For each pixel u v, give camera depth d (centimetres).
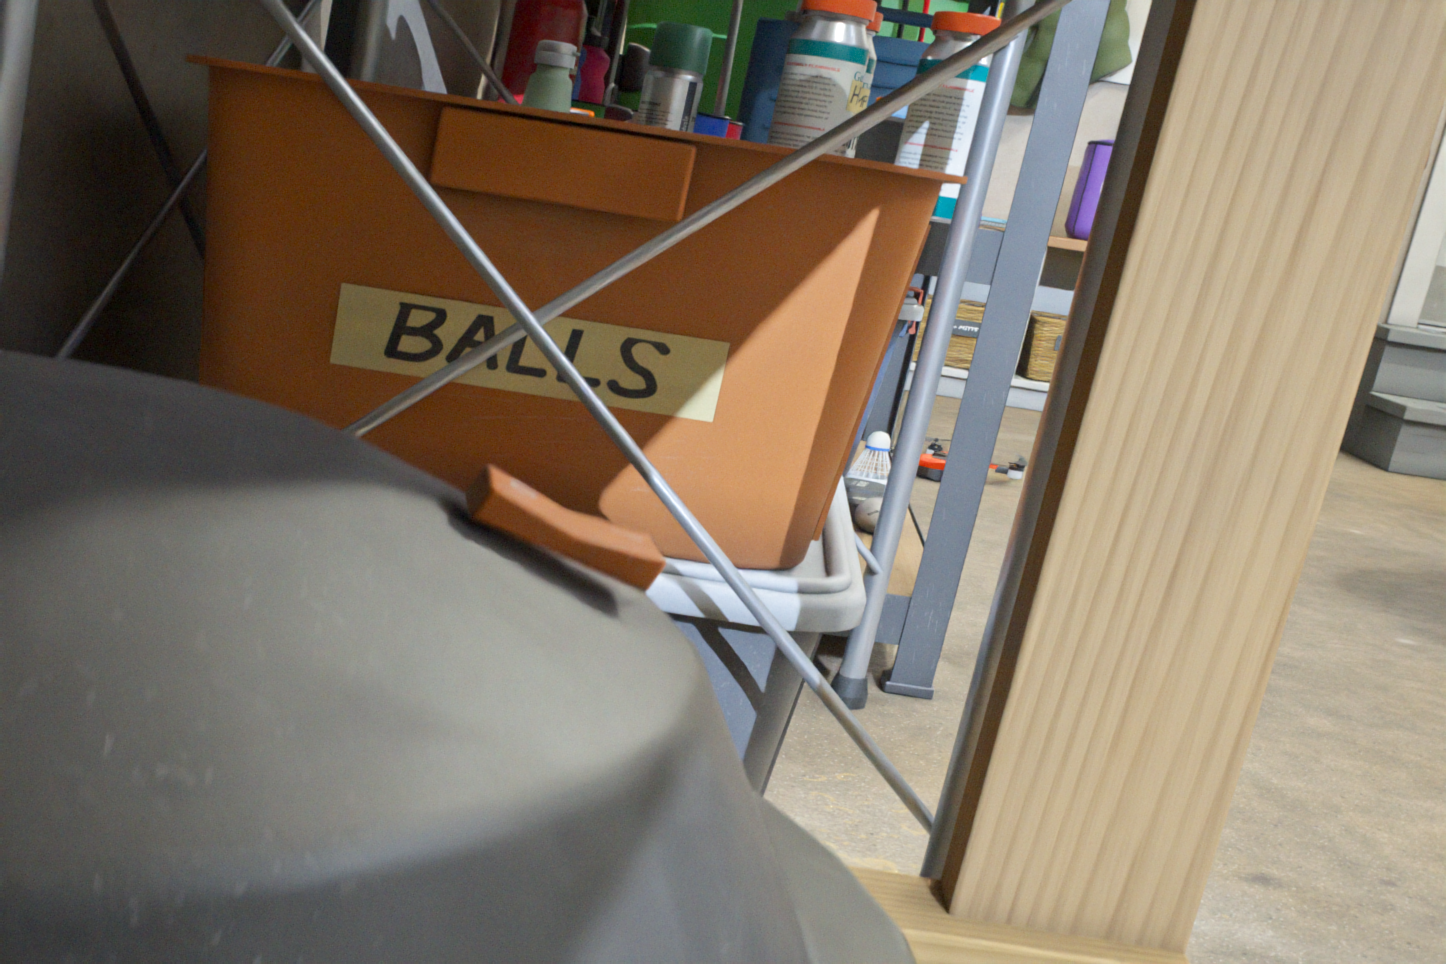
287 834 17.3
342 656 20.0
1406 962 114.9
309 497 22.9
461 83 224.9
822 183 87.8
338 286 90.2
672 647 25.9
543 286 89.9
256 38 138.9
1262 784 149.0
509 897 18.8
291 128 87.8
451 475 93.2
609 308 90.1
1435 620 234.1
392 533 23.3
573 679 22.4
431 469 93.2
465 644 21.6
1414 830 142.9
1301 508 63.7
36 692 17.5
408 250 89.5
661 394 91.4
